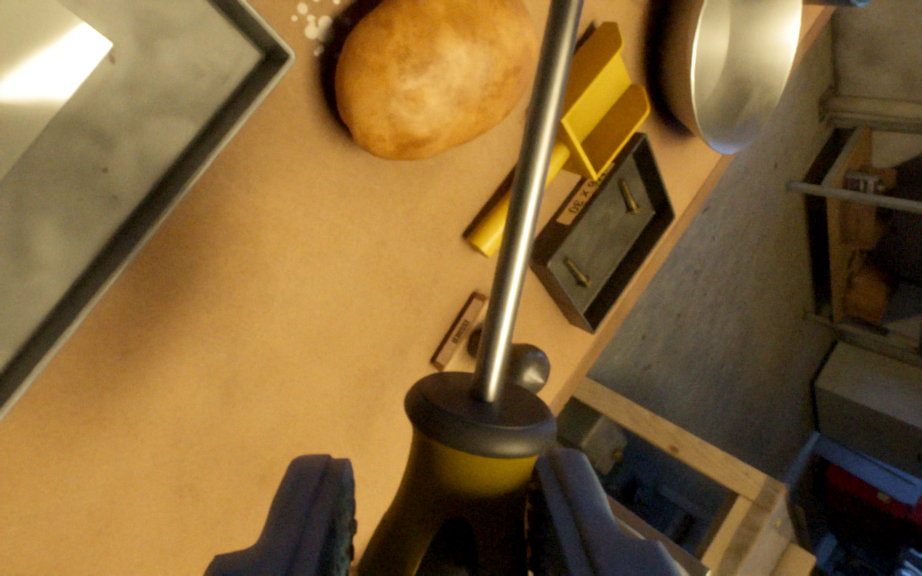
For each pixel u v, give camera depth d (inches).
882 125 117.91
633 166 16.88
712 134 17.45
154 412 9.99
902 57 107.26
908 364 177.04
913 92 111.44
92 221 8.32
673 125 17.89
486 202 13.63
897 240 146.12
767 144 108.98
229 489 11.50
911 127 114.14
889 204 107.59
